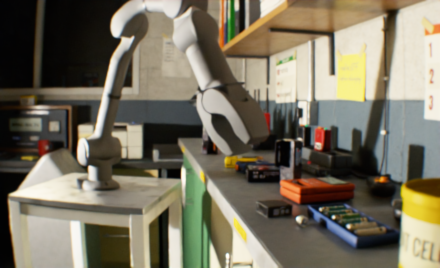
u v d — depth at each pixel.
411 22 0.928
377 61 1.113
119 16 0.977
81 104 3.005
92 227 2.086
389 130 1.055
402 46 0.980
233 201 0.847
